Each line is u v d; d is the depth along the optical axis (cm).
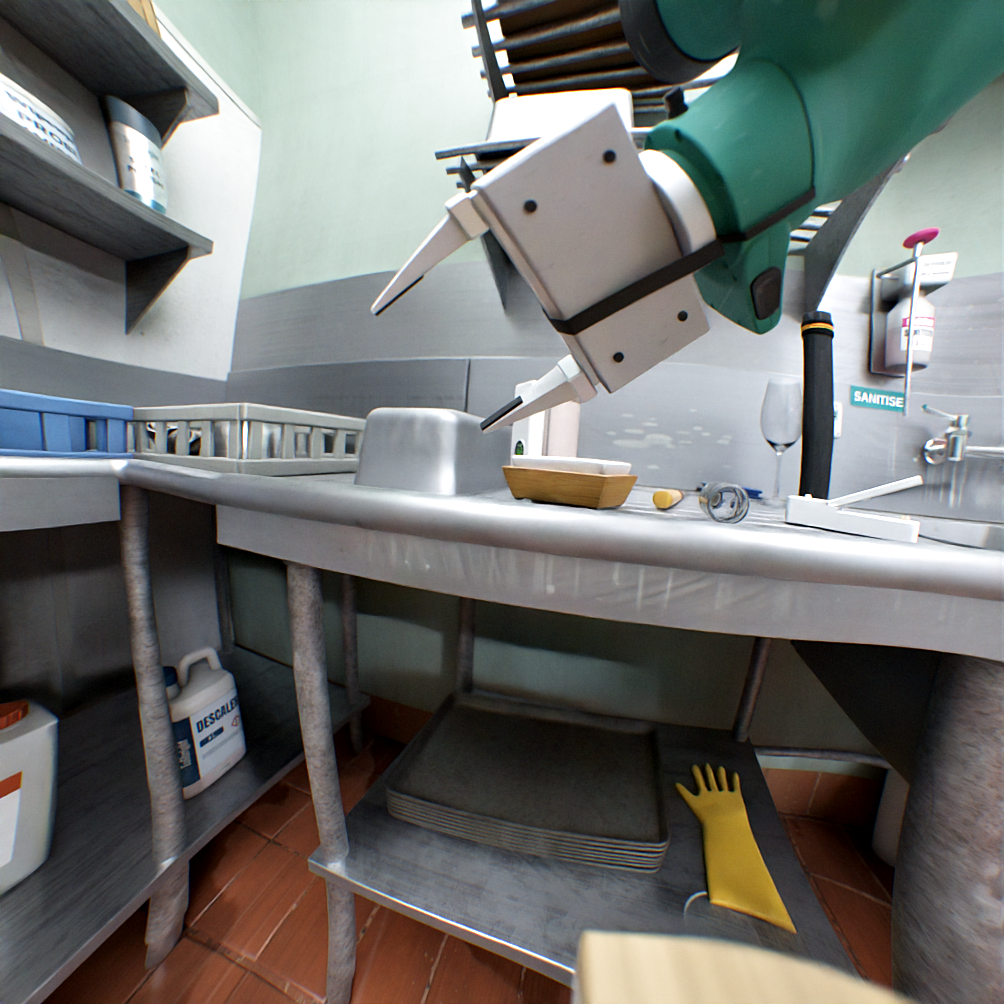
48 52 77.9
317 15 105.8
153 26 73.9
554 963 38.2
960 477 71.4
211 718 69.9
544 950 39.2
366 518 32.3
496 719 81.5
